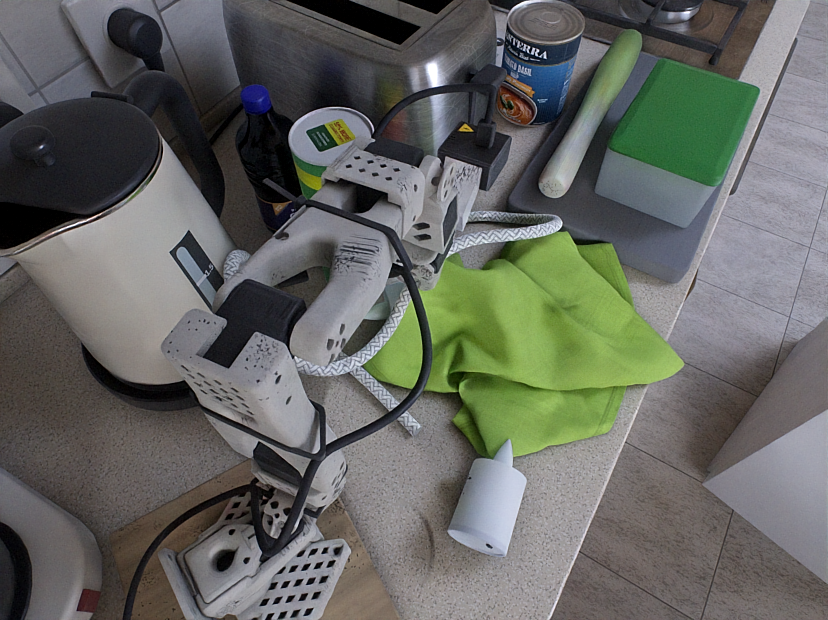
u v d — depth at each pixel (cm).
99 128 35.1
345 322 23.8
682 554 123.9
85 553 38.9
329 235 27.1
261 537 31.6
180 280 39.4
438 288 48.9
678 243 55.0
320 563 39.4
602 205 57.9
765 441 104.4
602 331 50.4
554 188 57.0
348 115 42.9
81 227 32.6
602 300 51.2
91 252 34.0
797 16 80.7
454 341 49.4
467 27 46.7
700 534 126.1
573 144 58.5
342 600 38.9
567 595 119.7
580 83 72.7
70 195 32.3
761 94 71.0
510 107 67.1
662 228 56.1
